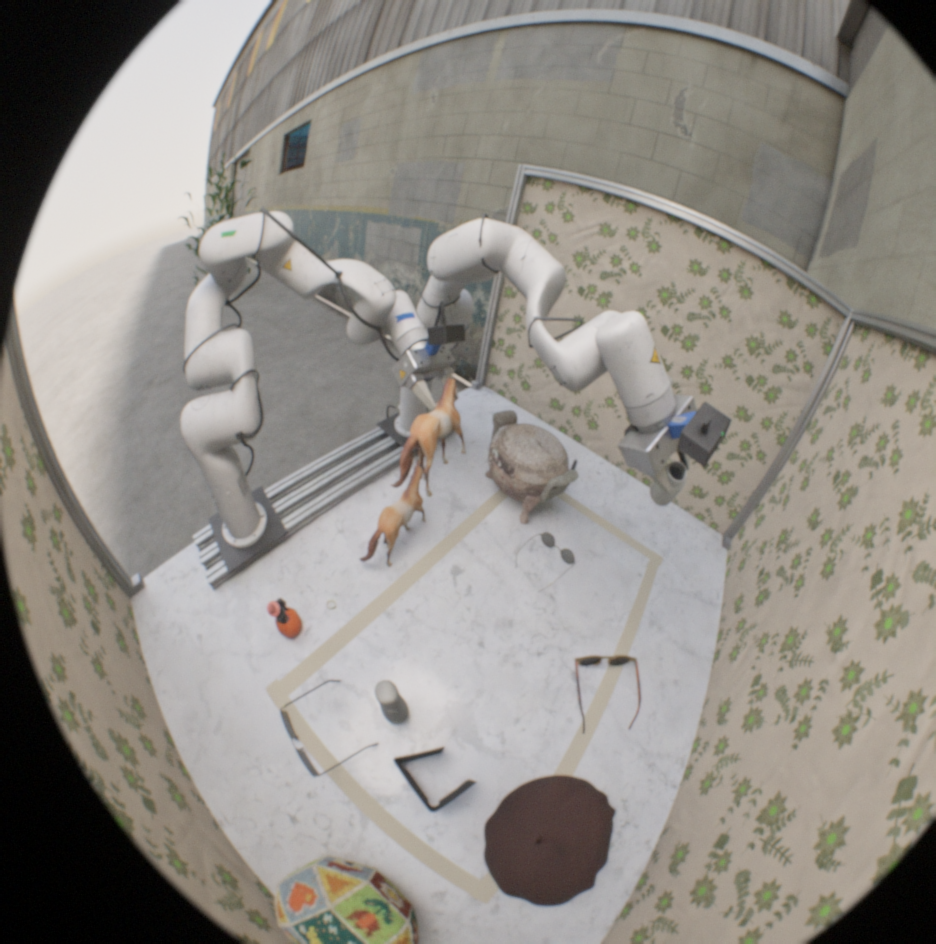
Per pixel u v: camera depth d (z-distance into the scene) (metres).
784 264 0.608
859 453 0.413
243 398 0.427
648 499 1.077
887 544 0.256
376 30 1.695
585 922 0.177
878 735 0.110
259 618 0.464
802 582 0.456
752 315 0.734
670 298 0.856
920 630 0.129
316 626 0.508
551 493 0.805
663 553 0.899
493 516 0.863
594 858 0.236
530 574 0.753
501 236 0.490
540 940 0.146
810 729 0.225
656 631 0.693
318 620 0.519
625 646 0.651
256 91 3.415
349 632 0.527
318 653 0.471
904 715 0.090
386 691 0.355
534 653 0.603
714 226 0.681
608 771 0.428
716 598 0.799
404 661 0.522
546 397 1.233
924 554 0.169
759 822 0.177
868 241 0.528
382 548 0.697
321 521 0.693
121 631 0.205
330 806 0.270
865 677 0.185
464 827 0.314
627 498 1.054
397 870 0.220
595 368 0.457
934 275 0.216
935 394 0.203
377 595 0.608
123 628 0.217
